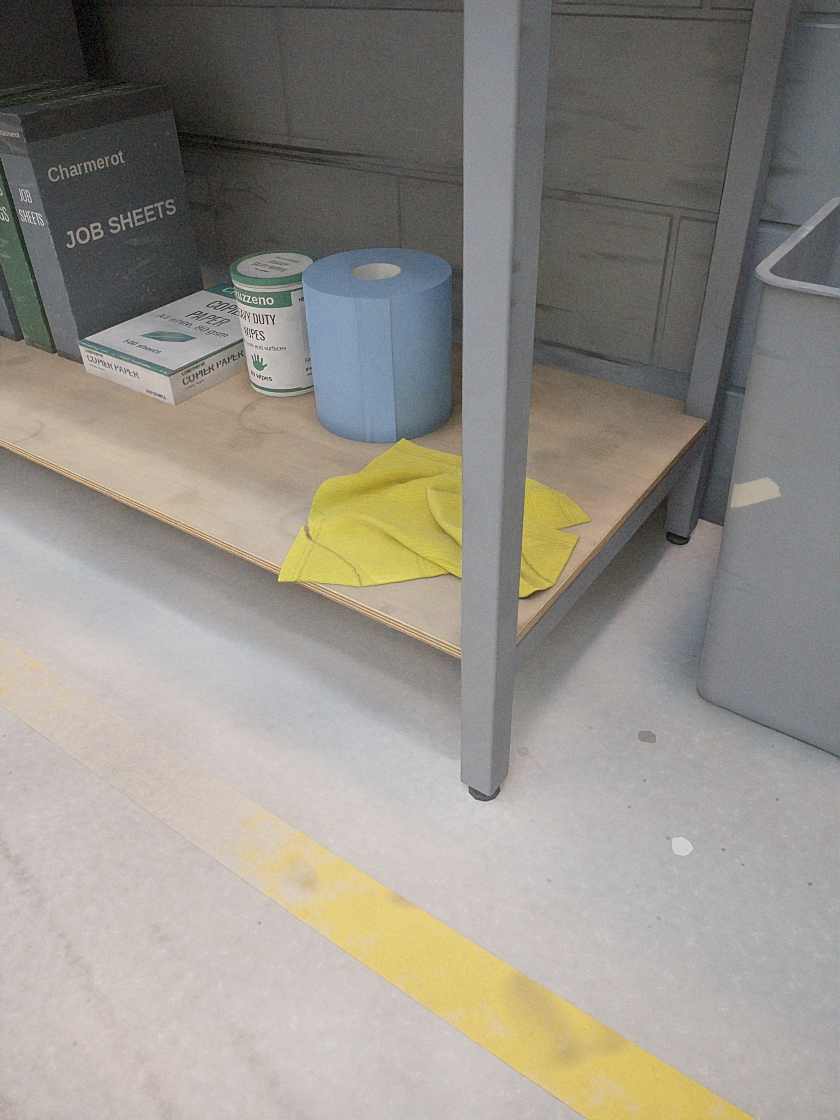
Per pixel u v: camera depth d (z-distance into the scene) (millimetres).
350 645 1125
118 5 1474
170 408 1214
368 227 1411
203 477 1061
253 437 1138
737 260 1010
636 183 1117
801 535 825
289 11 1283
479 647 782
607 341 1262
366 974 774
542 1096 688
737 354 1157
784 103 969
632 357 1252
